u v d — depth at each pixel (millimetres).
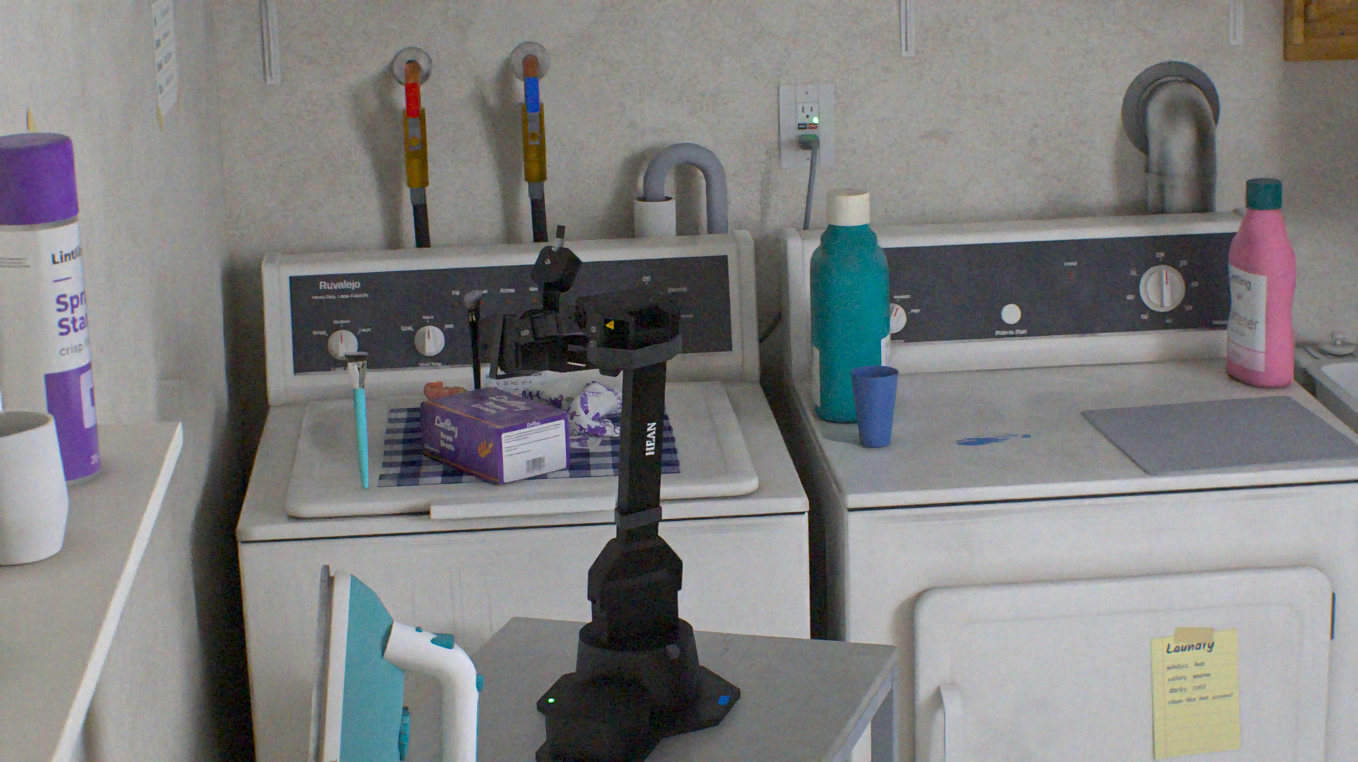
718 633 3123
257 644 3248
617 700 2783
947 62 3946
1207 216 3870
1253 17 3965
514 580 3253
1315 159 4028
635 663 2840
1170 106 3910
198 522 3357
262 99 3878
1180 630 3310
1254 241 3637
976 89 3959
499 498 3221
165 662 2966
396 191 3928
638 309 2773
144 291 2952
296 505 3224
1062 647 3304
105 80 2721
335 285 3737
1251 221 3644
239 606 3805
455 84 3895
